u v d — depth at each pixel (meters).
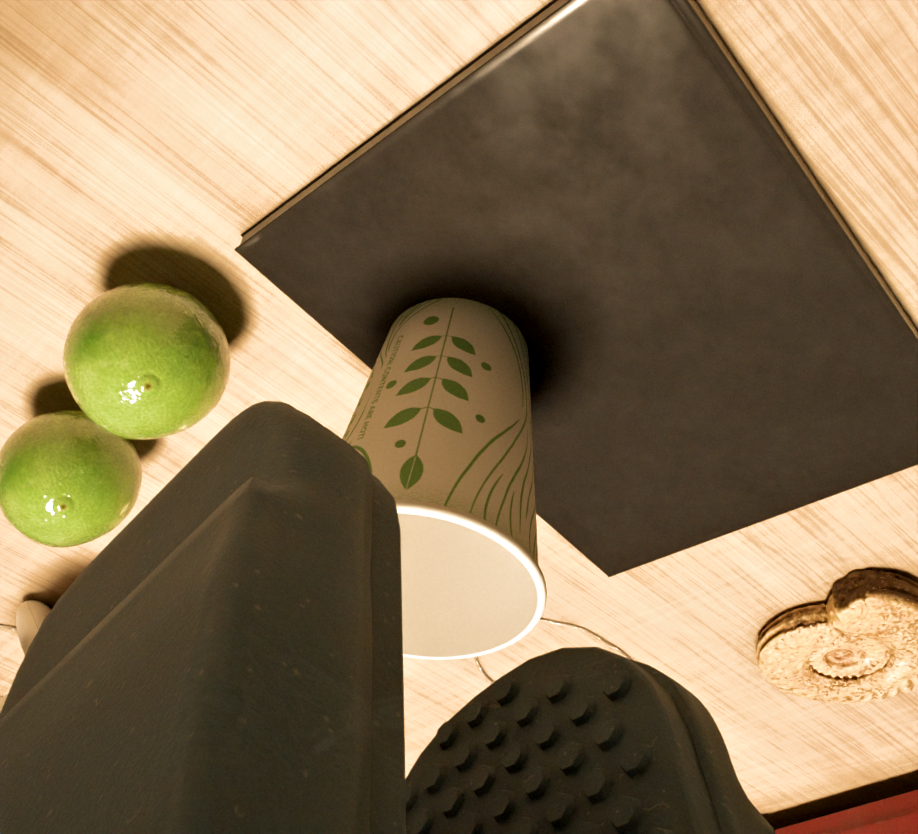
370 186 0.335
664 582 0.492
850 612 0.461
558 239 0.342
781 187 0.318
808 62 0.298
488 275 0.356
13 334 0.418
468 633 0.340
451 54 0.308
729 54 0.295
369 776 0.051
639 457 0.415
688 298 0.354
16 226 0.376
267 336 0.402
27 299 0.402
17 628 0.552
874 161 0.319
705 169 0.317
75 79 0.329
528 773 0.092
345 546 0.064
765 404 0.386
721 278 0.346
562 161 0.320
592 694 0.093
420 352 0.342
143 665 0.055
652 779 0.082
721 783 0.082
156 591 0.063
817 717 0.567
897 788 0.618
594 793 0.085
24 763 0.061
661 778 0.081
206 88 0.326
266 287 0.384
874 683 0.506
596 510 0.443
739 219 0.328
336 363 0.409
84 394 0.350
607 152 0.316
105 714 0.055
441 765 0.103
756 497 0.425
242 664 0.050
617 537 0.455
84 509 0.408
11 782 0.060
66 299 0.400
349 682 0.055
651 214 0.331
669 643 0.530
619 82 0.299
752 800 0.651
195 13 0.308
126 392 0.345
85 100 0.334
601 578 0.495
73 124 0.341
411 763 0.668
